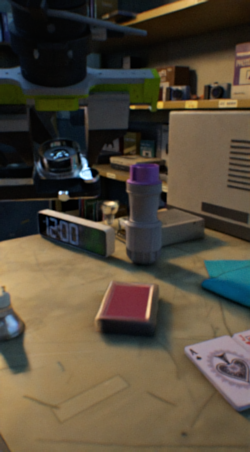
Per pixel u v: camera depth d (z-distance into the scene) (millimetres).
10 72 322
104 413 319
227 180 742
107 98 331
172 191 879
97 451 285
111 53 2427
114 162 2007
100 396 337
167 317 463
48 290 533
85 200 2326
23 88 302
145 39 1941
